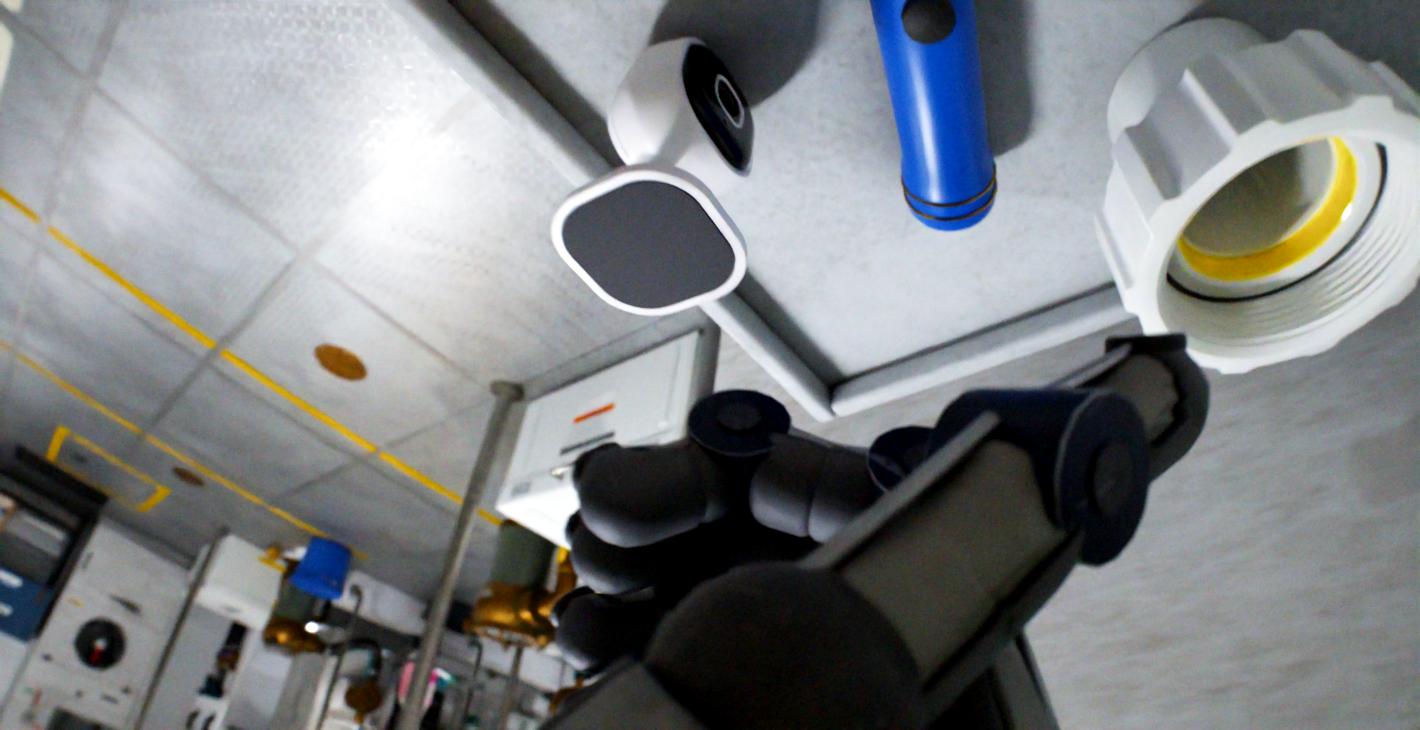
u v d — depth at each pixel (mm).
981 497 57
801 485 88
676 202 174
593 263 194
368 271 1672
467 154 1371
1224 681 221
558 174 1396
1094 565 58
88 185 1494
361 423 2281
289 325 1885
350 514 2959
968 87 199
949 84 196
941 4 170
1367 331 252
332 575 3188
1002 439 62
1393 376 235
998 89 232
